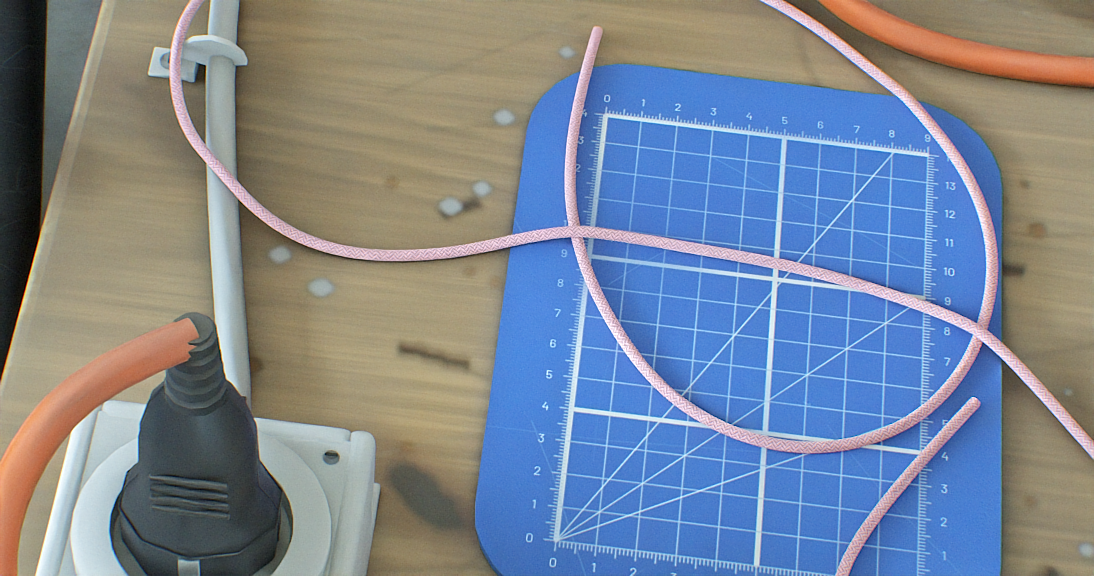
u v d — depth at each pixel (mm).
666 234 761
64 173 762
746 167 778
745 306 749
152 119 775
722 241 761
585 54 796
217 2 792
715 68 802
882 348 744
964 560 706
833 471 719
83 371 565
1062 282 765
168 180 763
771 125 787
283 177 767
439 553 699
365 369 731
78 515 634
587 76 789
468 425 723
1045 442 733
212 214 749
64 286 739
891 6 822
